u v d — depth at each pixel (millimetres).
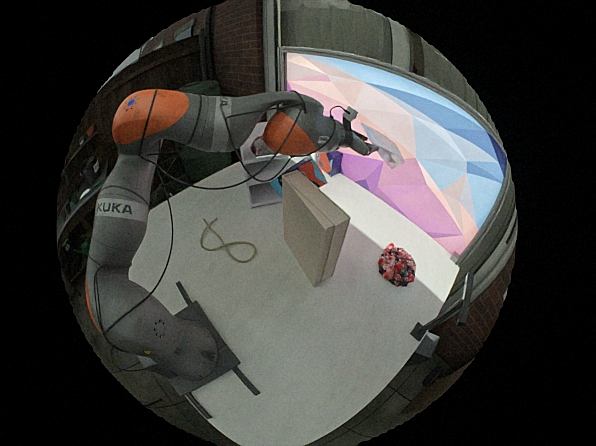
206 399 507
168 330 356
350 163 1153
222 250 917
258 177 1071
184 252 908
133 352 279
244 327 704
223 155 1940
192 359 494
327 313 735
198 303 732
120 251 328
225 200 1117
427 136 709
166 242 943
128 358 1124
